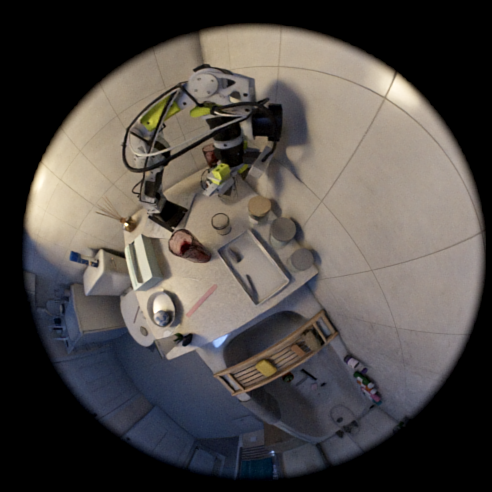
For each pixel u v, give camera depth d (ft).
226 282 1.489
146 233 1.644
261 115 0.440
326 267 1.306
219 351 1.828
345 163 0.508
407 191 0.281
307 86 0.279
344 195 0.654
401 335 0.515
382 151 0.284
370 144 0.312
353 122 0.296
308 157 0.701
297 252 1.252
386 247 0.537
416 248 0.338
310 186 0.874
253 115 0.443
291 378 2.525
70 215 0.649
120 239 1.914
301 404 2.266
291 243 1.610
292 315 2.866
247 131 0.513
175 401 2.465
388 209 0.428
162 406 2.220
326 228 0.994
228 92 0.284
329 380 2.539
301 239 1.489
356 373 1.478
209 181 0.834
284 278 1.477
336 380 2.458
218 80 0.215
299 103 0.413
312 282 1.863
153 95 0.459
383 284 0.650
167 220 1.653
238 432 1.989
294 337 1.803
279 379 2.684
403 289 0.480
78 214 0.794
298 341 1.842
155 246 1.619
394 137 0.187
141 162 0.620
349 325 1.364
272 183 1.309
